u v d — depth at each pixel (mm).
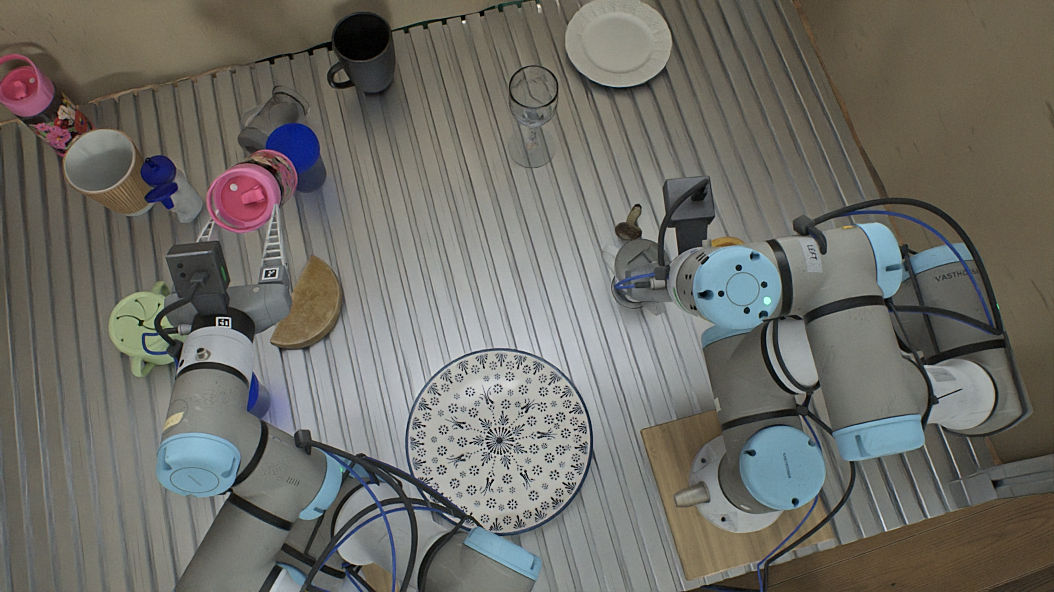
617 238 1184
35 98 1073
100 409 1097
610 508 1056
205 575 658
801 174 1202
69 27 1096
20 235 1176
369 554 804
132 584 1039
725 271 592
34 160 1213
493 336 1127
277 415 1094
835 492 1061
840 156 1212
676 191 744
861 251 608
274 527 681
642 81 1233
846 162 1218
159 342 1034
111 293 1148
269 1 1149
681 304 693
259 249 1168
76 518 1064
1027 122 870
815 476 851
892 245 608
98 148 1131
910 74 1055
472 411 1086
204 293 691
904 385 582
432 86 1249
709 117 1232
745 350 894
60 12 1066
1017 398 701
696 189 702
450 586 706
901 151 1128
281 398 1101
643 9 1275
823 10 1230
